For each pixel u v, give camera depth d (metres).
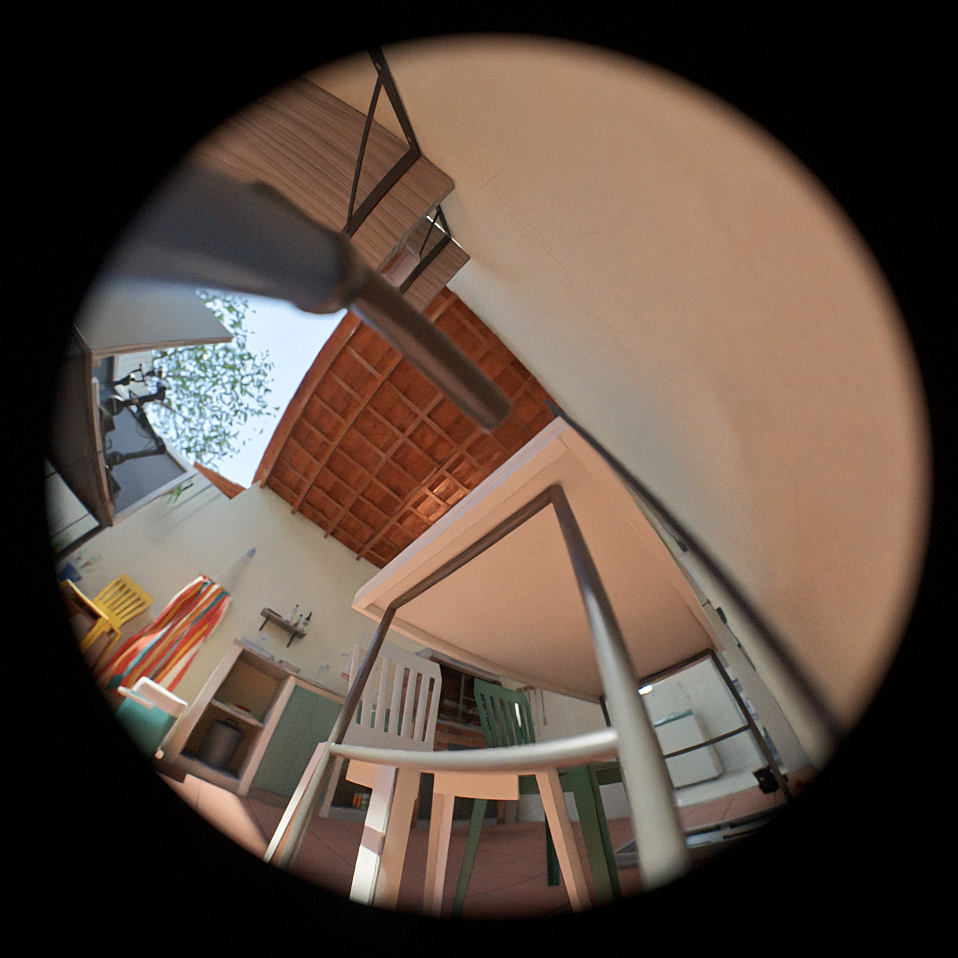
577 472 0.356
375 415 2.497
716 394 0.228
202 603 1.437
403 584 0.488
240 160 0.214
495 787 0.369
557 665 0.684
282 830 0.207
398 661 0.758
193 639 1.223
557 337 0.640
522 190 0.210
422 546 0.410
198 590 1.482
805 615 0.266
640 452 0.802
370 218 0.309
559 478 0.361
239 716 0.975
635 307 0.247
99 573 0.887
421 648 2.815
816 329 0.083
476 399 0.145
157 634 1.017
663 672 0.757
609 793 1.358
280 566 2.328
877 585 0.104
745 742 1.850
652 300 0.211
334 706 1.461
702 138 0.057
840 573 0.154
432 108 0.148
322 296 0.078
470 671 2.585
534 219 0.249
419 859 0.554
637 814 0.057
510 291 0.634
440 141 0.203
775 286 0.091
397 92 0.140
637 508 0.357
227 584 1.707
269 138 0.204
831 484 0.130
